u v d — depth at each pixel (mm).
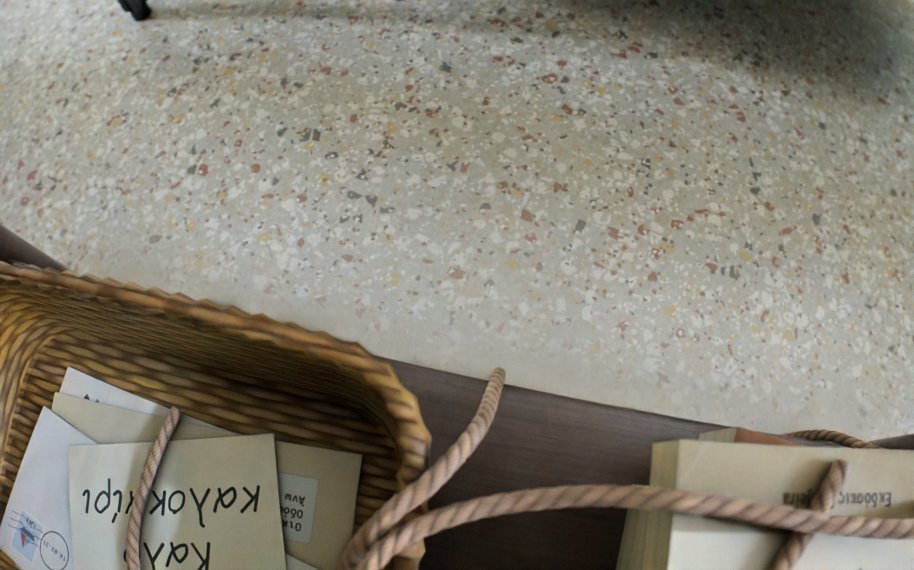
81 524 253
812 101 599
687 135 573
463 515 184
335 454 275
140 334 262
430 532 184
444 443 287
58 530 252
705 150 567
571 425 290
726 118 583
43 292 234
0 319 258
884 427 463
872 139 583
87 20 657
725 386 480
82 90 606
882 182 561
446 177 551
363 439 281
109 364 292
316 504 266
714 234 533
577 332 498
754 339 496
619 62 608
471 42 615
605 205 542
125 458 268
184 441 272
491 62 604
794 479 172
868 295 512
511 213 538
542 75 598
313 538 260
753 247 528
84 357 293
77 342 297
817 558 162
